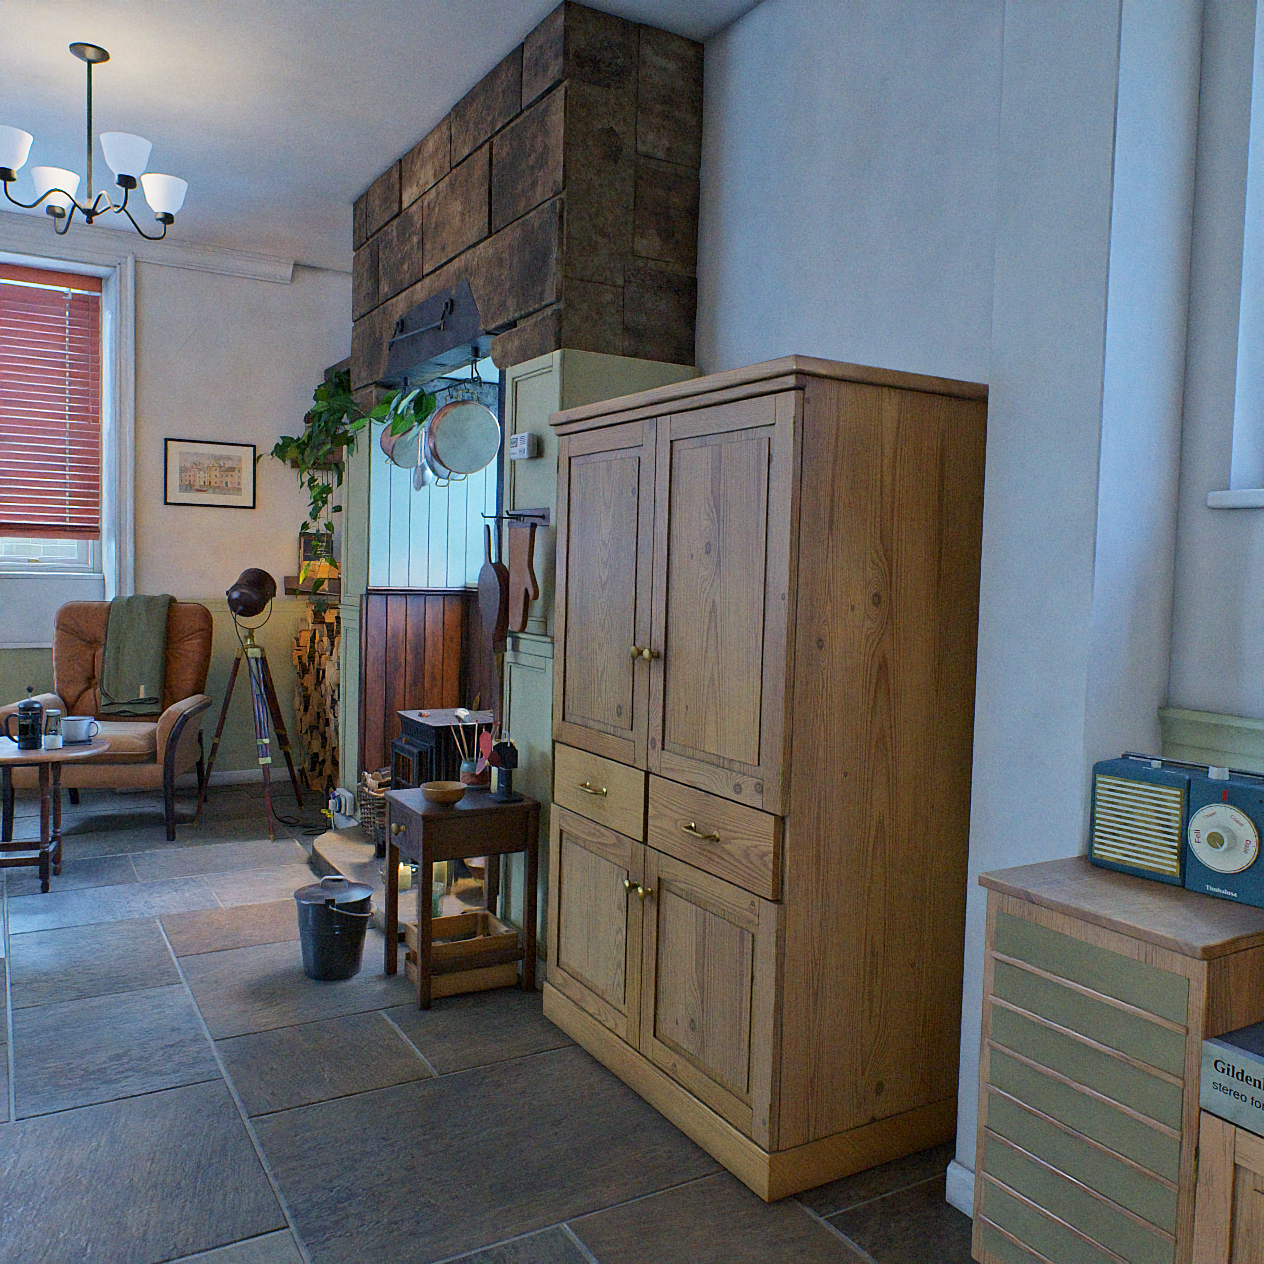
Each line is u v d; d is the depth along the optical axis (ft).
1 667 17.480
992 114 7.325
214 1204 6.433
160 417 17.471
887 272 8.190
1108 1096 4.799
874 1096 7.022
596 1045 8.456
